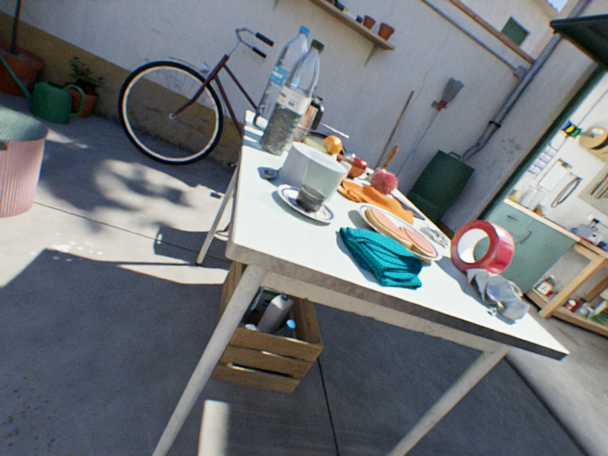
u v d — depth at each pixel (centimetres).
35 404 76.4
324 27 239.3
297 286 48.4
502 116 282.6
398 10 241.0
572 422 186.3
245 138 83.3
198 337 114.6
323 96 263.1
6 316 90.3
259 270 45.0
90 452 73.7
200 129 261.4
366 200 81.1
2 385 76.6
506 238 66.7
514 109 279.3
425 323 56.8
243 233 39.9
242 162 64.7
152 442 81.0
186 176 226.0
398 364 155.9
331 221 55.5
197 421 90.3
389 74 262.2
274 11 229.7
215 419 93.1
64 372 85.1
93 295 109.2
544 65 266.7
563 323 363.6
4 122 112.9
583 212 365.6
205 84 207.4
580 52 241.4
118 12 217.3
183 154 259.1
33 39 217.6
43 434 72.5
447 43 257.2
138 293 118.8
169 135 260.2
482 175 286.3
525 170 263.6
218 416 94.2
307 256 42.7
